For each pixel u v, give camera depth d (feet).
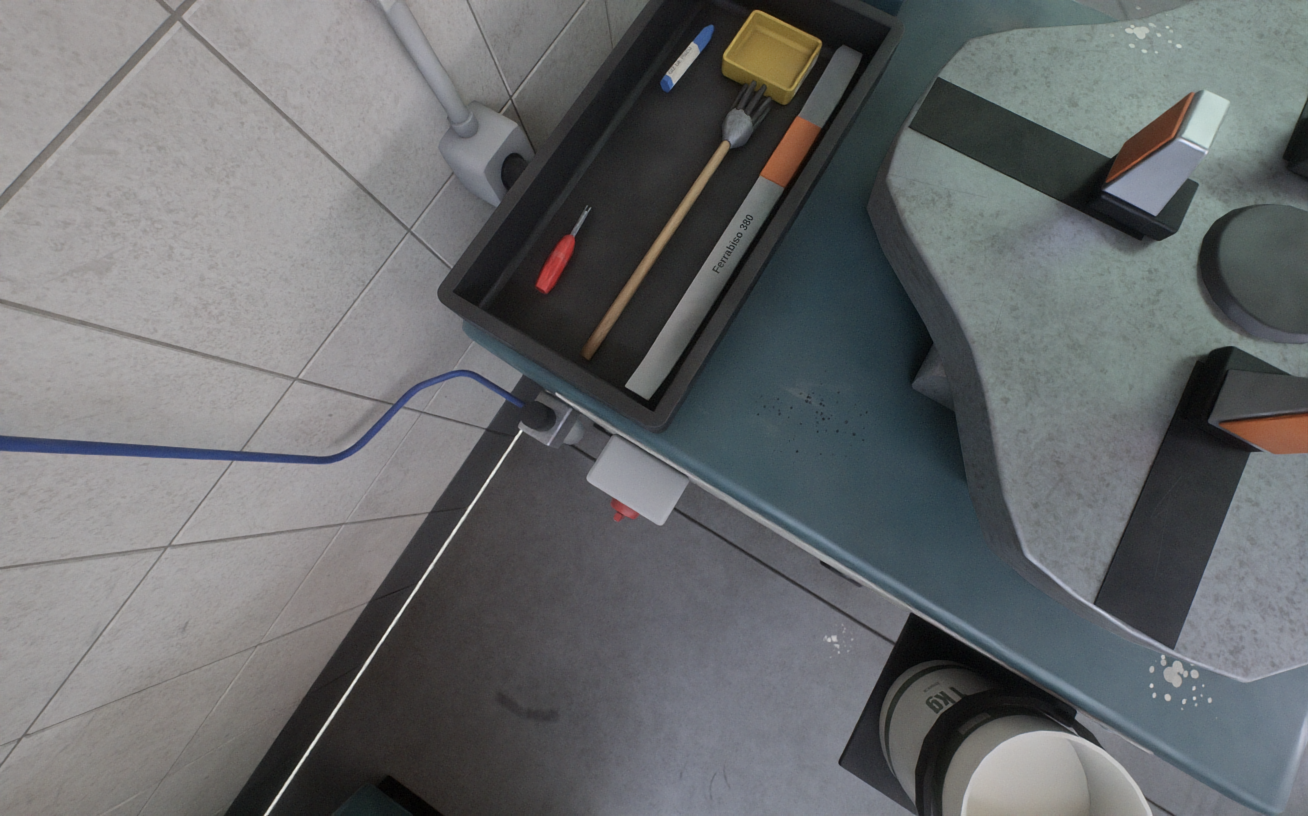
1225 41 0.919
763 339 1.110
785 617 2.890
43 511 0.949
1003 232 0.851
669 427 1.074
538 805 2.720
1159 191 0.769
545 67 1.545
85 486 0.993
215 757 1.957
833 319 1.117
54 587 1.044
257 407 1.260
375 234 1.302
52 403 0.872
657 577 2.941
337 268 1.253
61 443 0.849
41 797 1.304
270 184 1.002
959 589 1.005
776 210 1.147
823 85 1.168
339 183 1.135
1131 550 0.747
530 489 3.047
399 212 1.335
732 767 2.745
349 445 1.671
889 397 1.081
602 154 1.179
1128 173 0.771
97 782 1.456
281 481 1.475
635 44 1.102
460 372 1.709
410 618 2.912
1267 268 0.810
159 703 1.512
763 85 1.101
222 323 1.065
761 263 0.986
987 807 1.116
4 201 0.701
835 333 1.111
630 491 1.356
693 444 1.067
